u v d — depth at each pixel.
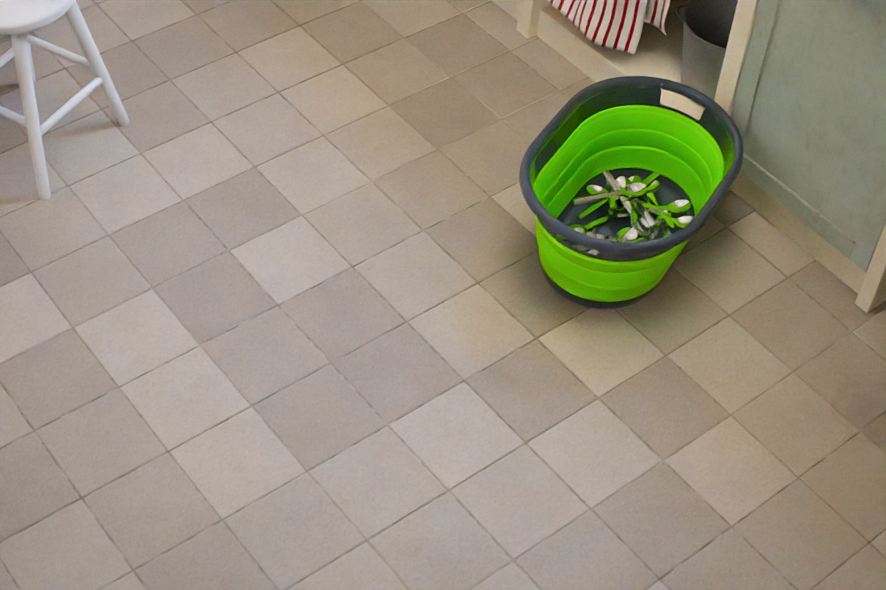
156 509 2.775
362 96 3.645
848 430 2.994
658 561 2.754
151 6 3.863
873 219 3.088
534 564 2.737
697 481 2.888
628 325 3.165
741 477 2.899
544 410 2.993
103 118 3.542
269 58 3.732
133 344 3.055
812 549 2.786
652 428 2.974
